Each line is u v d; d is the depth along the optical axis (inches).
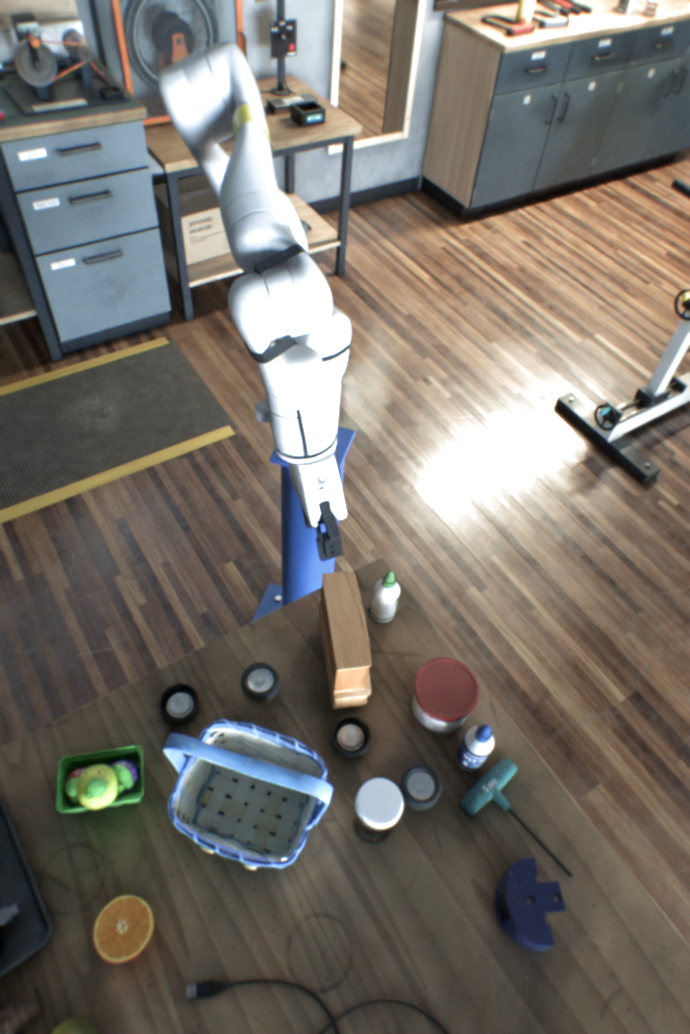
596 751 77.42
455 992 34.11
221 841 35.12
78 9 99.90
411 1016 33.38
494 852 38.29
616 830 72.20
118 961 32.86
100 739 40.60
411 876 37.22
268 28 115.80
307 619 46.71
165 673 43.51
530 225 151.12
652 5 136.83
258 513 95.21
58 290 103.53
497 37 124.70
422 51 134.41
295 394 29.52
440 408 111.41
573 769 75.94
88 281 105.19
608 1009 34.18
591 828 39.48
